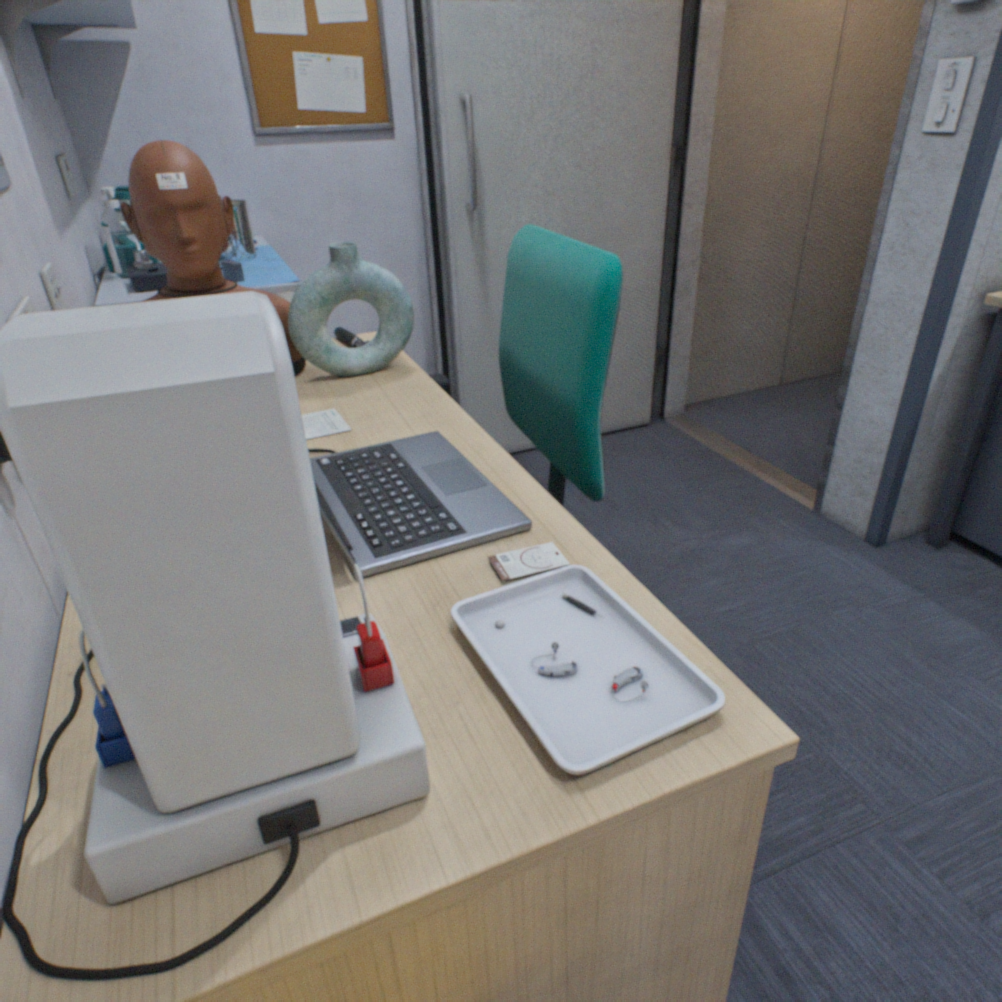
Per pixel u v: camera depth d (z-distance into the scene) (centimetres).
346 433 120.2
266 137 225.1
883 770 147.1
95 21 181.1
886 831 135.3
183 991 45.3
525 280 136.8
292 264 244.2
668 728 59.7
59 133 184.1
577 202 244.8
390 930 50.2
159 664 43.1
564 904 58.2
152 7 201.4
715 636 184.1
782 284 310.8
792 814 138.8
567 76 225.4
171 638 42.6
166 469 38.0
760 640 182.3
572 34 220.6
